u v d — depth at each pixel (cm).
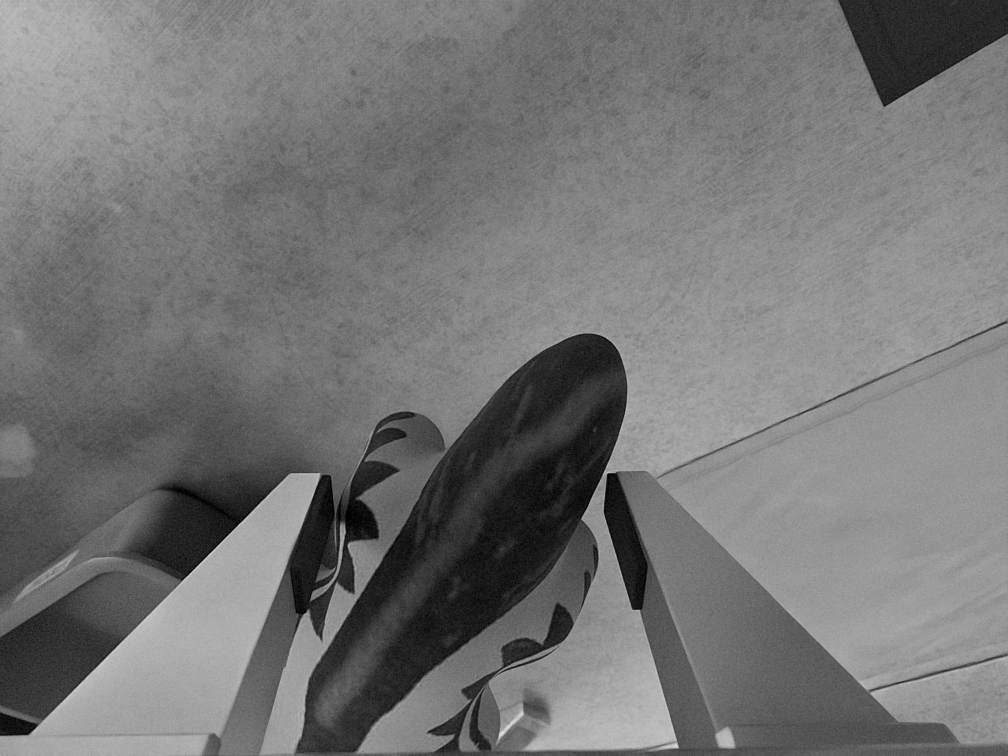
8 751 8.8
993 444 31.7
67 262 25.9
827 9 19.9
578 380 14.3
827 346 28.1
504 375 29.4
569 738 54.4
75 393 30.3
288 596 12.9
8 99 21.9
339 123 22.3
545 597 15.1
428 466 15.5
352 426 31.5
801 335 27.8
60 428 31.8
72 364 29.2
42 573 36.4
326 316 27.4
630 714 51.4
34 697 39.9
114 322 27.7
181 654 10.7
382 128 22.4
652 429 31.4
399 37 20.6
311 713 14.6
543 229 24.7
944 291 26.3
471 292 26.6
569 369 14.5
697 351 28.4
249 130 22.5
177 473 33.8
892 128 22.2
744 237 24.9
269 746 15.3
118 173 23.5
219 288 26.6
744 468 33.0
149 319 27.6
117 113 22.1
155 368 29.3
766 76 21.2
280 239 25.1
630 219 24.4
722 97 21.6
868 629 42.7
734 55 20.8
